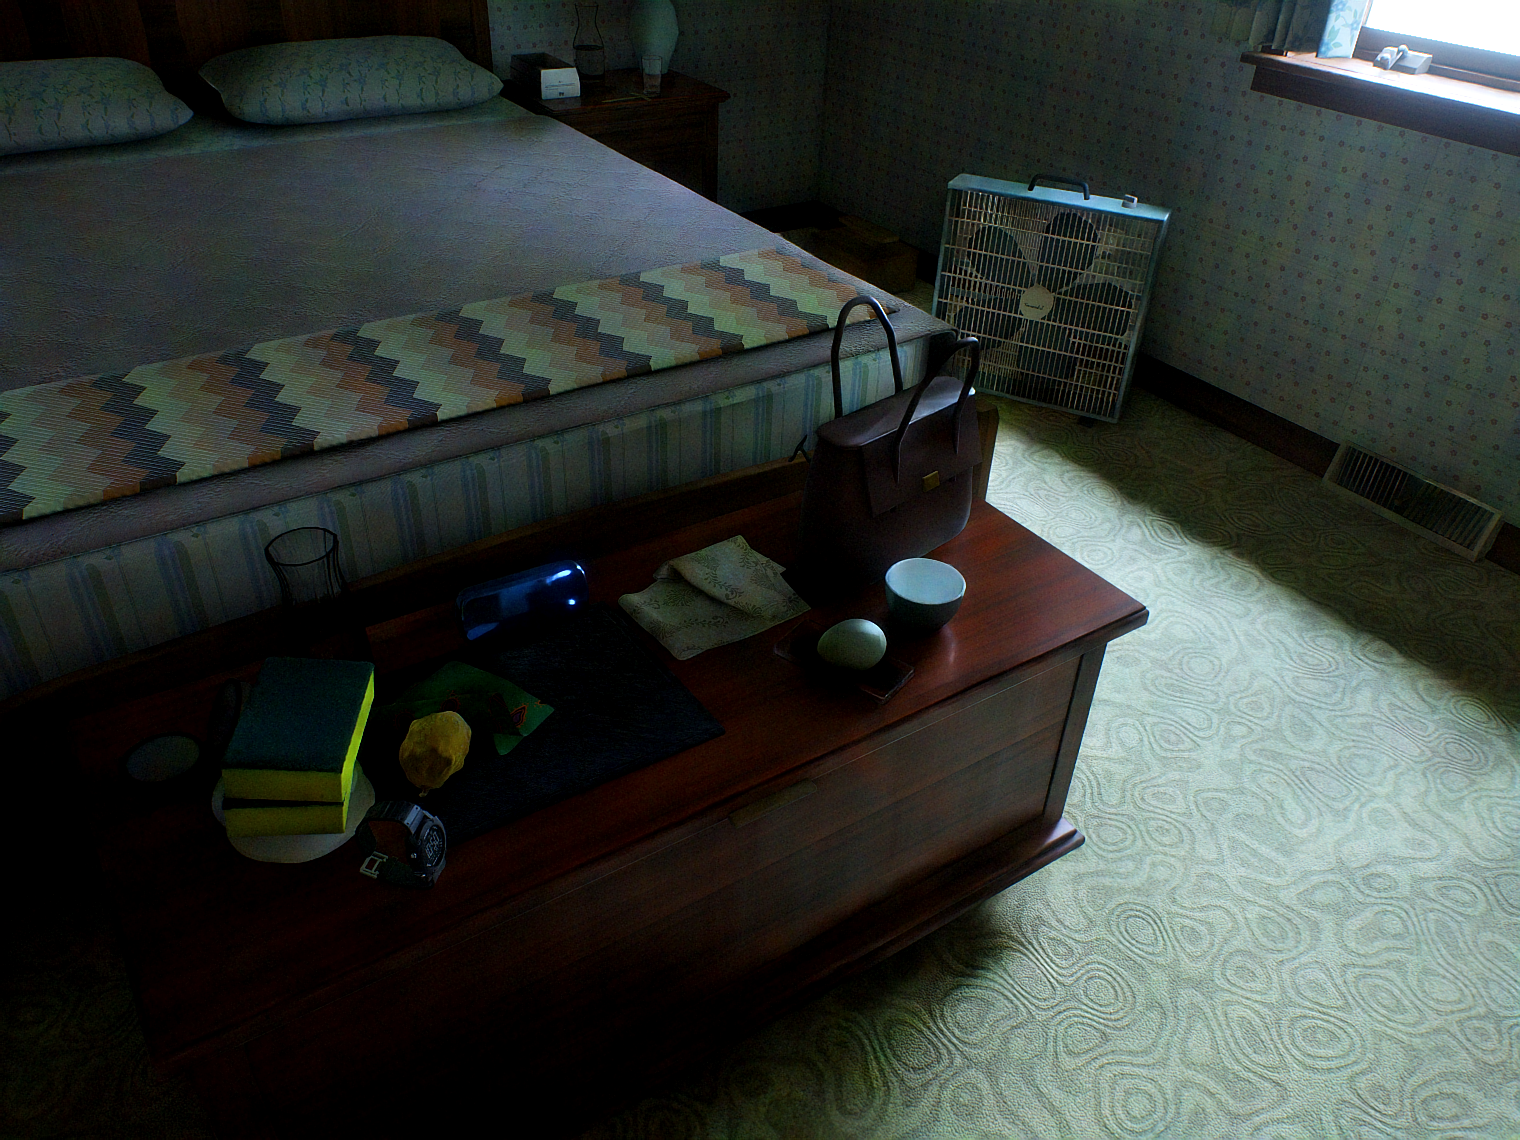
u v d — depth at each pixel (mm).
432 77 2792
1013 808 1578
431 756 1092
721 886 1274
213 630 1343
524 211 2277
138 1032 1470
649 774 1158
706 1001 1369
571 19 3380
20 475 1355
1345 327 2661
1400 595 2391
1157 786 1904
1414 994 1590
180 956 963
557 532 1542
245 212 2208
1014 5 3188
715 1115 1408
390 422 1493
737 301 1889
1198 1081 1470
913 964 1599
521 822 1099
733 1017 1385
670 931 1261
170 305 1825
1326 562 2484
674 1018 1348
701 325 1800
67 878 1665
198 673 1348
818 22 3844
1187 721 2040
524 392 1580
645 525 1623
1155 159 2954
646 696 1250
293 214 2209
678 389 1645
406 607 1465
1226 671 2161
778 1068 1462
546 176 2476
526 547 1525
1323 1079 1479
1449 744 2017
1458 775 1953
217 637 1339
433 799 1114
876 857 1434
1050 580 1470
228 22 2849
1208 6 2713
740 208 4033
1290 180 2668
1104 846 1791
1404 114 2404
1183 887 1730
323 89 2678
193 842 1064
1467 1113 1448
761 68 3809
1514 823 1865
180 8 2779
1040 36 3145
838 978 1452
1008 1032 1517
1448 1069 1497
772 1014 1406
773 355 1754
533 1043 1221
